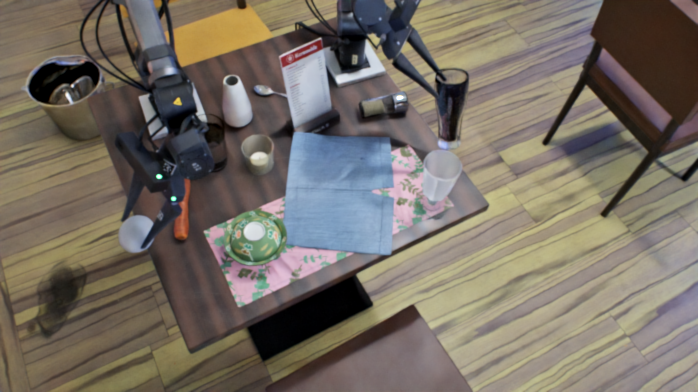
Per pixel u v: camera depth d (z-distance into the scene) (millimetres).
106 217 2075
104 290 1926
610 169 2309
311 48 1255
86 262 1977
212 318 1122
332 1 2775
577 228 2151
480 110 2445
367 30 1387
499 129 2393
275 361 1826
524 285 2013
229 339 1857
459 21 2744
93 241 2021
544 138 2343
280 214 1255
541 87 2535
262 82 1464
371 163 1339
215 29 1968
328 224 1245
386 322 1433
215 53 1907
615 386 1839
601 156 2342
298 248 1213
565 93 2524
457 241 2095
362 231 1240
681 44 1575
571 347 1901
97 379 1770
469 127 2391
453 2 2816
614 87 1930
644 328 1950
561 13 2811
